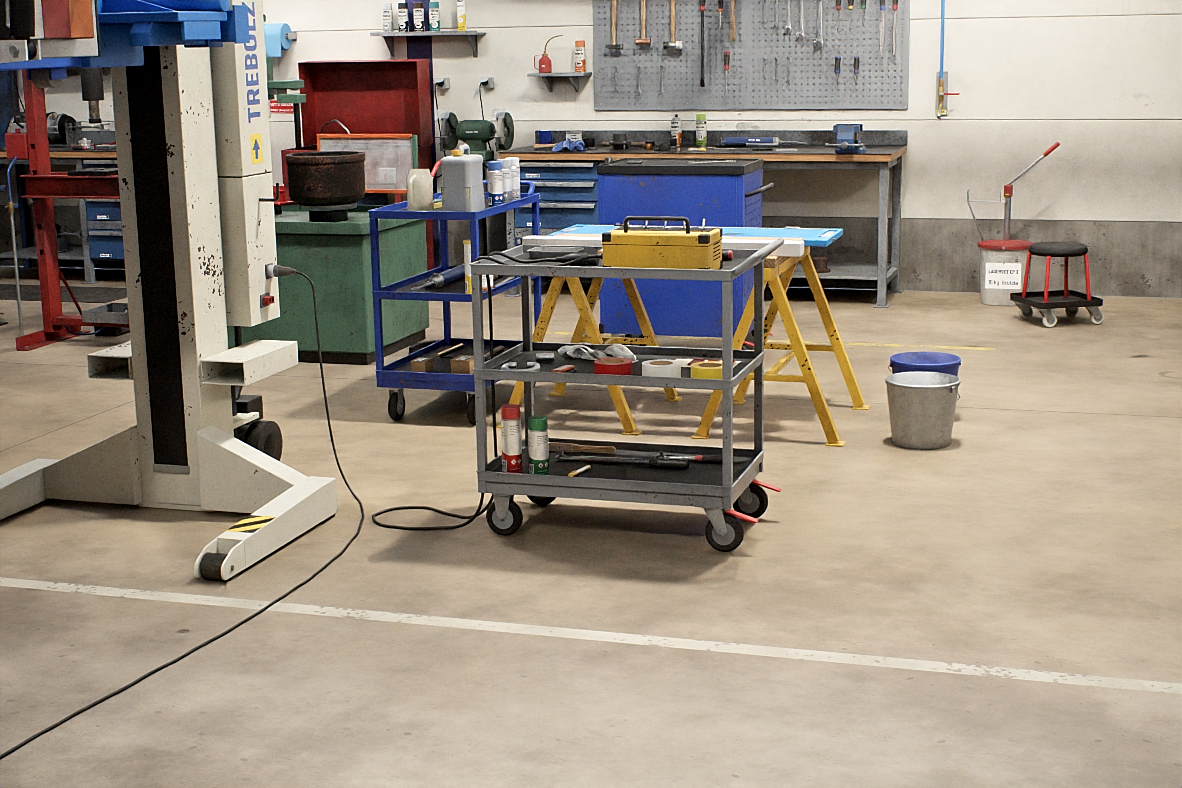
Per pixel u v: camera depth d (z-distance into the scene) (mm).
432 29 11208
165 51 5747
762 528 5738
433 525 5846
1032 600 4977
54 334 9579
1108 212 10287
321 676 4495
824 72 10608
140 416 6066
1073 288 10439
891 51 10461
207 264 5986
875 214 10706
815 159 10033
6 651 4722
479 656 4616
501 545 5605
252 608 5036
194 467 6042
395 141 11510
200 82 5887
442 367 7529
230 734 4133
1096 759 3902
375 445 6992
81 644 4765
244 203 6054
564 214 10607
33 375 8578
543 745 4035
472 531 5768
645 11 10816
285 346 6182
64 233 11999
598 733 4098
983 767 3871
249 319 6140
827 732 4078
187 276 5895
